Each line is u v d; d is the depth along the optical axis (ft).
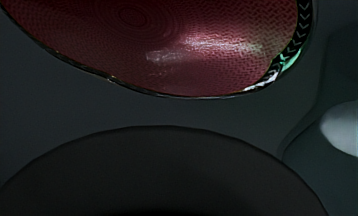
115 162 0.311
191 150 0.311
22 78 0.816
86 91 0.806
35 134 0.903
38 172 0.315
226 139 0.313
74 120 0.857
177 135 0.310
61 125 0.872
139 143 0.310
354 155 0.785
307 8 0.466
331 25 0.644
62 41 0.542
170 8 0.477
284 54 0.502
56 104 0.840
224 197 0.316
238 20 0.479
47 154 0.314
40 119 0.873
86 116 0.844
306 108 0.741
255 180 0.319
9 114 0.881
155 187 0.312
